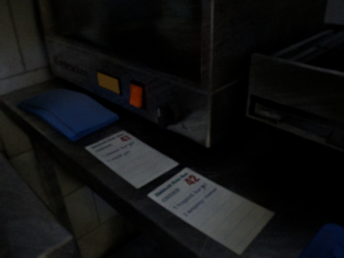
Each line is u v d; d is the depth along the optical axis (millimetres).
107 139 477
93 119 517
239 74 407
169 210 344
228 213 338
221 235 311
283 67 342
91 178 414
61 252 311
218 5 327
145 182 386
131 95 479
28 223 330
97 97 623
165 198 361
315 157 426
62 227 326
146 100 470
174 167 415
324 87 317
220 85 383
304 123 350
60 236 315
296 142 461
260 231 316
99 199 1029
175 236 314
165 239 328
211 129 403
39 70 730
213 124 402
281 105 422
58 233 318
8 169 417
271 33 432
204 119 396
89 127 494
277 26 439
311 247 269
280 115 377
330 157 425
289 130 370
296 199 355
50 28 639
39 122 536
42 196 858
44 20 624
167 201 356
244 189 373
